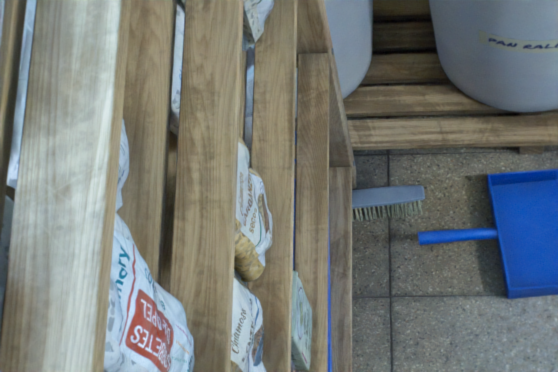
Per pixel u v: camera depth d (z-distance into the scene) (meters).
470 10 2.122
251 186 1.318
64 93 0.661
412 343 2.373
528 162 2.491
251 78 1.704
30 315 0.616
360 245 2.457
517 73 2.292
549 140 2.439
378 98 2.507
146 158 1.041
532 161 2.491
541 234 2.427
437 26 2.332
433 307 2.396
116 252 0.792
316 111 1.932
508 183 2.467
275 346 1.363
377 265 2.439
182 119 1.052
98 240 0.628
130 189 1.032
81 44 0.671
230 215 1.015
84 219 0.633
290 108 1.470
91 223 0.631
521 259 2.411
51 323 0.613
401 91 2.509
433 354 2.362
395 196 2.425
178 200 1.024
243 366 1.257
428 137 2.465
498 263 2.417
